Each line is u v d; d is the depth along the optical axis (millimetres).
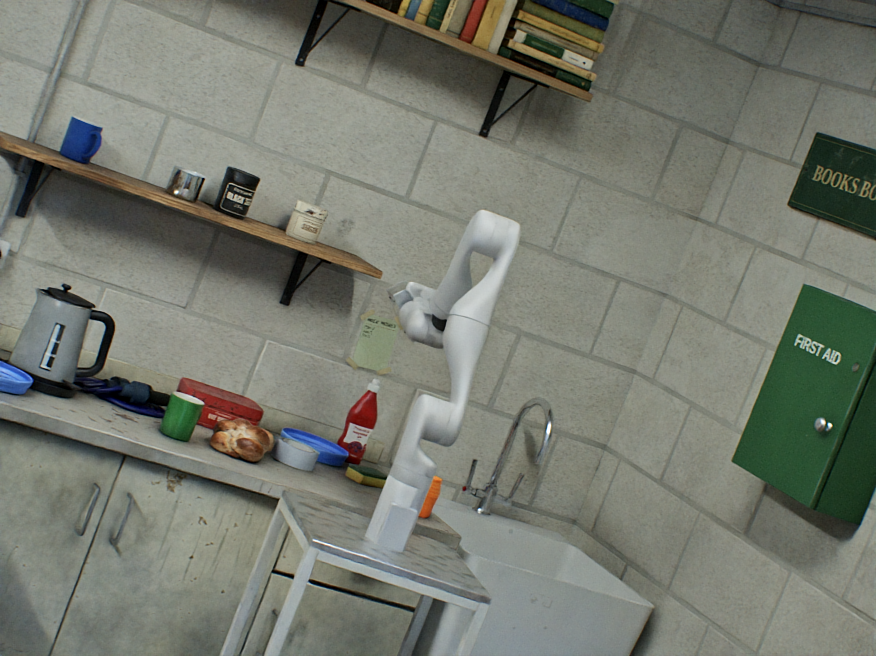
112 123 5388
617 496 5985
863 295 5288
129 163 5428
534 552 5972
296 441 5440
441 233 5782
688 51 5922
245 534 5124
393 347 5809
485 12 5403
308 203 5539
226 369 5651
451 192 5764
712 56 5952
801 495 5013
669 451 5829
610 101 5872
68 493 4940
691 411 5794
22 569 4943
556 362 6000
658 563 5718
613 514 5976
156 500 5022
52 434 4893
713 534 5539
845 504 5010
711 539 5540
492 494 5936
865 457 5000
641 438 5968
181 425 5119
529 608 5452
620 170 5932
